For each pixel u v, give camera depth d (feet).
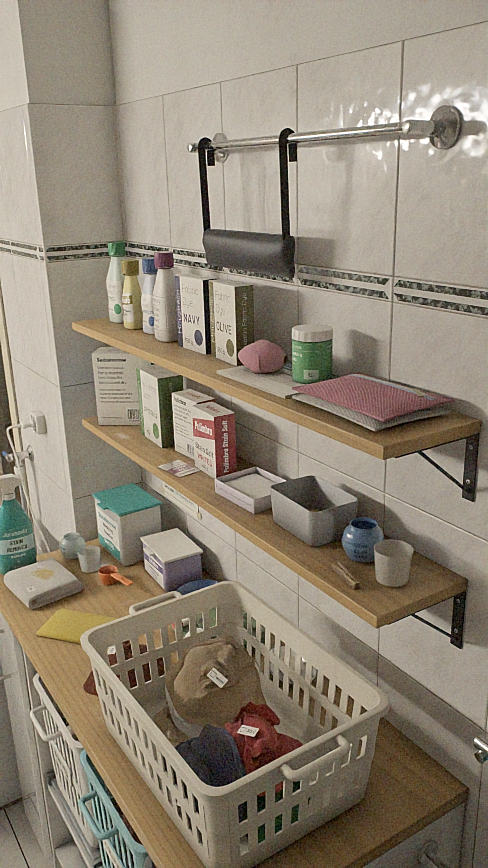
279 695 4.678
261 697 4.366
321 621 5.050
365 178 3.839
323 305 4.340
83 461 6.865
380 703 3.794
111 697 4.246
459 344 3.532
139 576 6.371
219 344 4.767
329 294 4.274
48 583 6.042
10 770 7.547
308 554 4.074
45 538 8.038
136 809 4.018
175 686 4.267
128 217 6.332
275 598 5.519
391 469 4.126
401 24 3.473
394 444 3.226
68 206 6.163
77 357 6.561
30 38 5.693
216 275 5.296
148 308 5.548
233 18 4.559
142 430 6.044
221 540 6.081
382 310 3.930
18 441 8.043
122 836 4.755
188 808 3.581
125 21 5.727
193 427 5.260
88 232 6.312
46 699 5.814
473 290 3.396
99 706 4.810
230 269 5.120
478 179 3.254
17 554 6.385
